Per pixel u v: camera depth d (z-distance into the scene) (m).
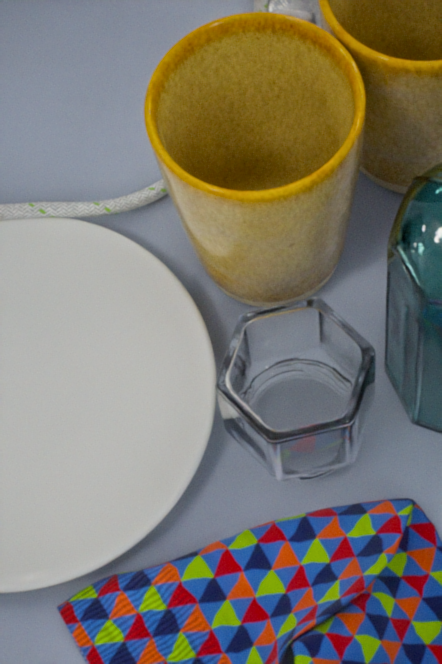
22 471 0.605
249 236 0.559
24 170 0.674
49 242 0.642
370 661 0.550
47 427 0.612
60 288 0.636
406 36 0.646
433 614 0.569
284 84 0.594
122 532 0.582
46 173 0.672
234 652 0.569
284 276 0.597
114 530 0.583
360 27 0.627
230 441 0.609
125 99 0.685
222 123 0.611
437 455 0.599
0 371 0.624
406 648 0.563
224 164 0.631
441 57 0.653
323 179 0.534
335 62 0.560
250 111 0.610
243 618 0.572
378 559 0.554
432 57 0.655
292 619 0.561
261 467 0.603
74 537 0.586
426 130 0.589
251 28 0.568
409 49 0.653
